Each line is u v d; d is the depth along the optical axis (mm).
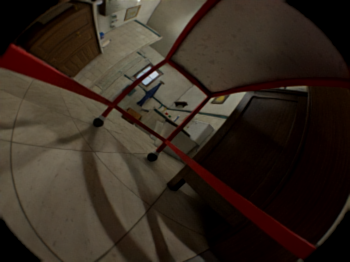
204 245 172
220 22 173
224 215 258
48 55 325
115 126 994
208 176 279
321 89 126
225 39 253
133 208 224
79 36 447
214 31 236
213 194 341
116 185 274
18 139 81
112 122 1061
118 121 1384
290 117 283
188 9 767
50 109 287
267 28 90
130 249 92
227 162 400
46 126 209
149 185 407
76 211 107
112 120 1154
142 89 3284
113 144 559
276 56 176
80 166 228
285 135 276
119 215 172
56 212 71
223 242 155
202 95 2873
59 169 158
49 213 58
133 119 642
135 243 113
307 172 128
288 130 273
